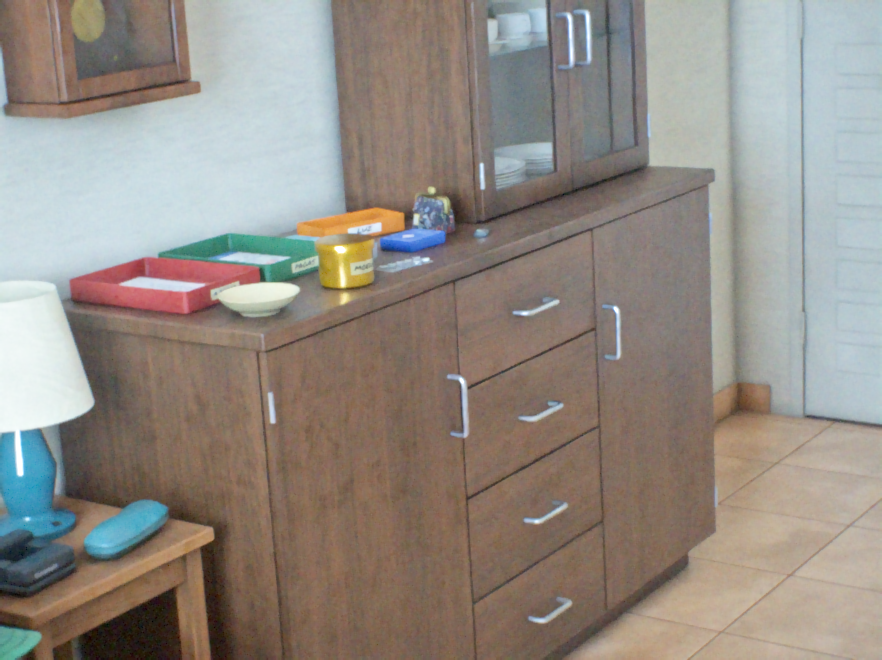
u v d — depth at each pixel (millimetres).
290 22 3172
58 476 2814
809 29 4494
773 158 4631
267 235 3176
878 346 4590
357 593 2732
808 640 3410
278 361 2523
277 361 2521
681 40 4398
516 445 3073
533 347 3089
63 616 2341
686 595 3652
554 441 3178
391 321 2737
